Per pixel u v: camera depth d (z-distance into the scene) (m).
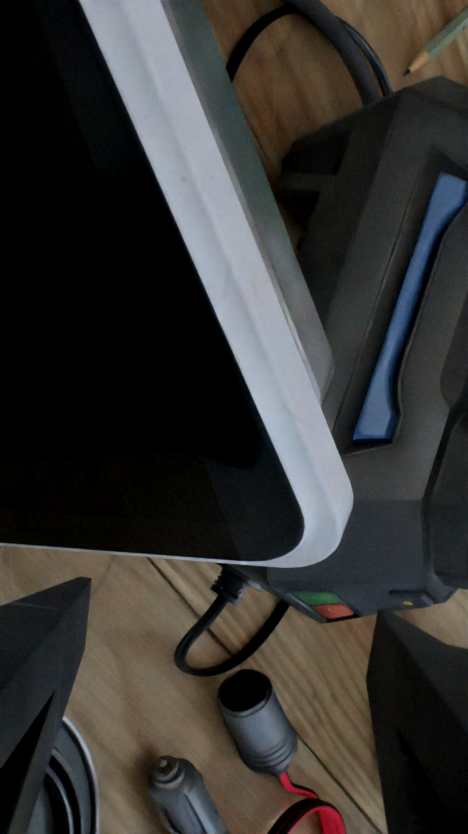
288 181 0.554
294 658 0.632
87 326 0.284
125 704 0.529
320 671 0.654
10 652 0.147
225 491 0.309
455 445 0.478
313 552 0.321
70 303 0.280
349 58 0.588
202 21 0.272
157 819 0.556
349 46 0.583
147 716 0.542
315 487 0.303
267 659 0.612
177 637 0.552
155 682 0.543
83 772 0.311
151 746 0.546
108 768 0.525
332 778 0.681
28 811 0.160
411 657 0.162
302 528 0.310
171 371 0.285
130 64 0.236
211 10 0.521
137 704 0.535
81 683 0.505
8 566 0.465
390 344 0.492
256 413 0.286
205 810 0.545
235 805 0.605
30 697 0.151
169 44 0.240
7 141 0.253
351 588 0.486
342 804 0.689
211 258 0.262
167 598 0.543
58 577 0.487
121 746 0.530
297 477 0.300
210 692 0.577
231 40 0.534
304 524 0.309
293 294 0.311
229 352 0.275
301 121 0.582
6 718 0.140
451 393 0.483
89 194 0.256
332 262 0.513
